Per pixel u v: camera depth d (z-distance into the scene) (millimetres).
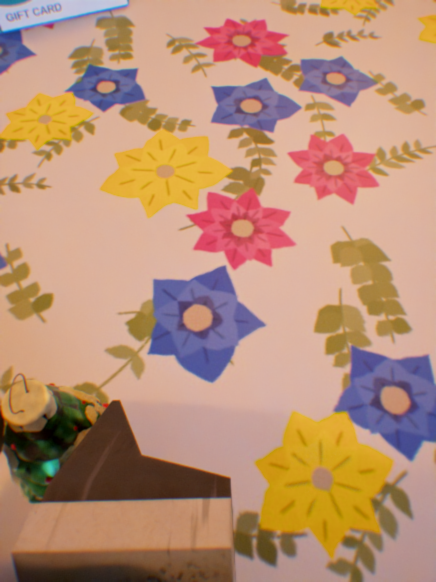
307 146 264
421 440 179
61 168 254
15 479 156
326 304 211
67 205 240
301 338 202
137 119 275
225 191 246
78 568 86
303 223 235
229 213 238
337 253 225
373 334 203
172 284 216
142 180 250
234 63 304
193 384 191
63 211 238
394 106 282
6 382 191
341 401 187
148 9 337
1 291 214
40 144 264
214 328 204
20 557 85
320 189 247
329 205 241
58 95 286
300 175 252
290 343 200
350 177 251
